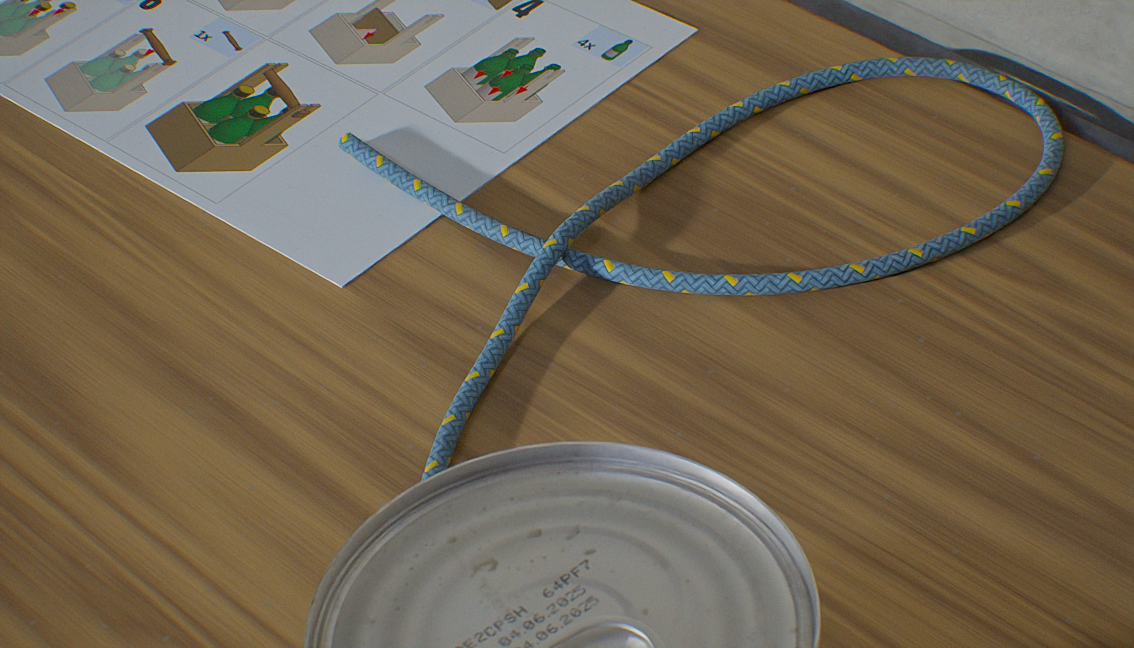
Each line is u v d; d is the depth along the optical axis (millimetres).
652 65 743
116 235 702
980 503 596
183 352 662
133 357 662
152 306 677
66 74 765
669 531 444
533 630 430
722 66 740
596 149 714
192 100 748
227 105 745
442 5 775
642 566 439
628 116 725
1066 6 696
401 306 669
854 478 606
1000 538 587
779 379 635
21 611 595
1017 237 669
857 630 569
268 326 667
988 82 717
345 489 618
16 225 710
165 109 746
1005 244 667
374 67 753
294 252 689
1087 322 641
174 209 709
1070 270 657
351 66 754
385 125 730
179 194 713
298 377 651
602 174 705
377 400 641
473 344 655
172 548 607
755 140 711
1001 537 587
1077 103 717
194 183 717
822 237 676
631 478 455
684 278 659
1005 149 699
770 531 442
